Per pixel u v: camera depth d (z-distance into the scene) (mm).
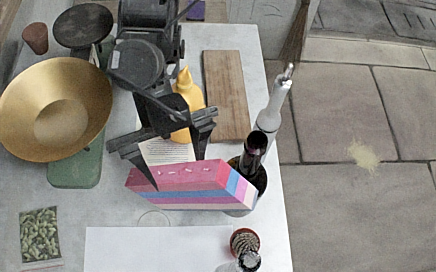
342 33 2220
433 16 2473
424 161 1820
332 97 1955
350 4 2384
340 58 2107
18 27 850
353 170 1749
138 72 422
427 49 2260
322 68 2052
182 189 538
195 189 524
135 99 499
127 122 781
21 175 698
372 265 1523
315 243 1556
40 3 988
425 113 1976
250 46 921
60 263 618
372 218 1634
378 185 1720
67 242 645
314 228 1589
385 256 1547
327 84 1997
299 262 1510
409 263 1536
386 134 1873
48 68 614
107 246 649
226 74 845
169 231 675
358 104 1951
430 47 2278
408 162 1807
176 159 749
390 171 1764
